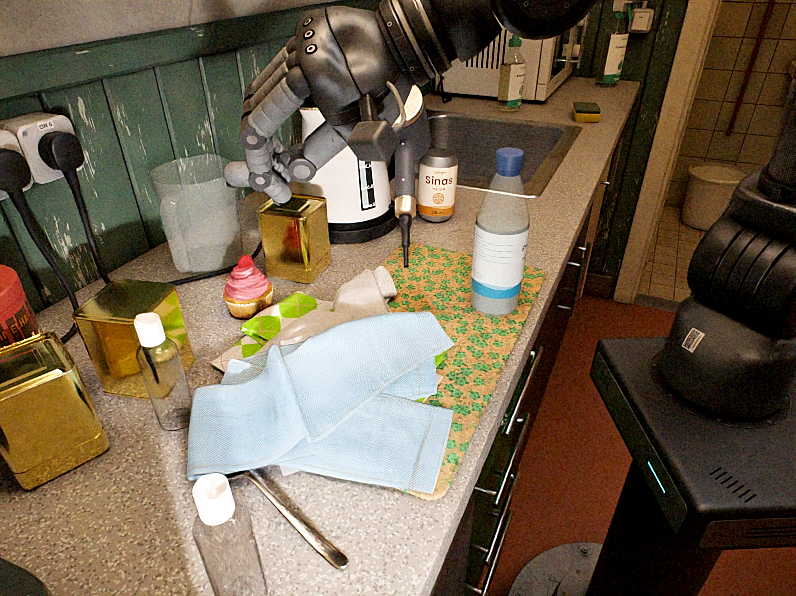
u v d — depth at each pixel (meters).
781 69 2.690
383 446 0.524
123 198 0.822
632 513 0.897
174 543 0.451
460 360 0.637
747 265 0.622
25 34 0.645
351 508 0.477
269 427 0.521
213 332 0.696
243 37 0.952
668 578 0.894
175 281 0.789
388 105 0.363
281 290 0.779
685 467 0.639
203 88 0.921
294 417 0.502
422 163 0.917
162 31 0.805
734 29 2.690
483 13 0.329
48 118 0.646
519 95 1.554
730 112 2.870
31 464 0.485
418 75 0.364
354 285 0.716
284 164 0.424
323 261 0.814
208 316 0.726
